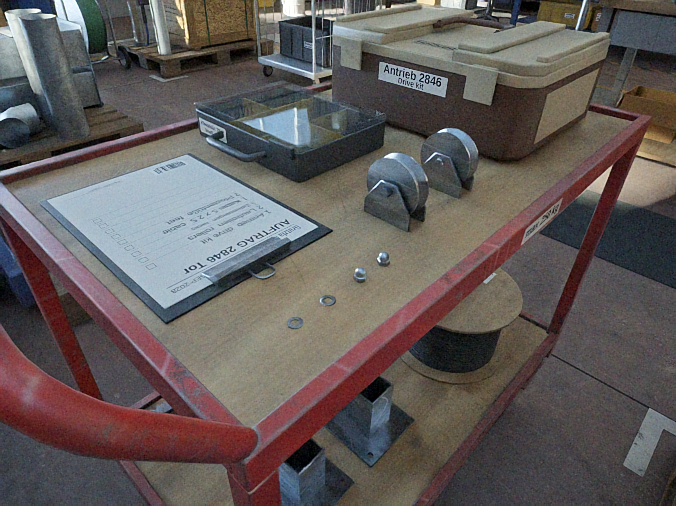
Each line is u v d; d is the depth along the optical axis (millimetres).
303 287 492
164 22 3952
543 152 794
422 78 773
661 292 1844
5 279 1620
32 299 1602
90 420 220
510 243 567
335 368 390
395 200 574
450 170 644
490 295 1116
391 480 928
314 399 364
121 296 473
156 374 388
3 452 1240
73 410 216
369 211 614
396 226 591
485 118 726
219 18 4304
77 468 1209
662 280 1897
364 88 866
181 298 467
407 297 483
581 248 1102
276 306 467
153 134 791
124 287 485
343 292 487
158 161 730
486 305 1087
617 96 2942
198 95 3678
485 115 724
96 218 584
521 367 1170
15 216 569
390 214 590
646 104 2503
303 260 530
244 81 4013
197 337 430
